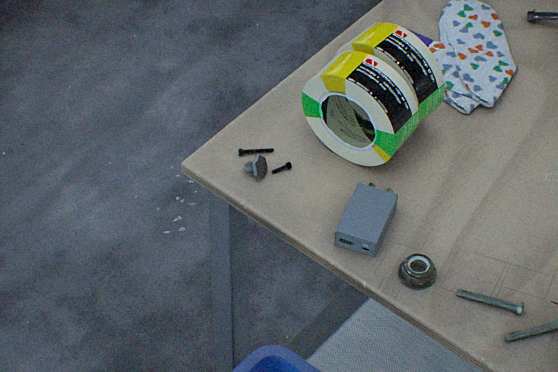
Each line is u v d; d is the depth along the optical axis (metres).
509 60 1.473
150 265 2.261
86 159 2.433
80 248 2.284
